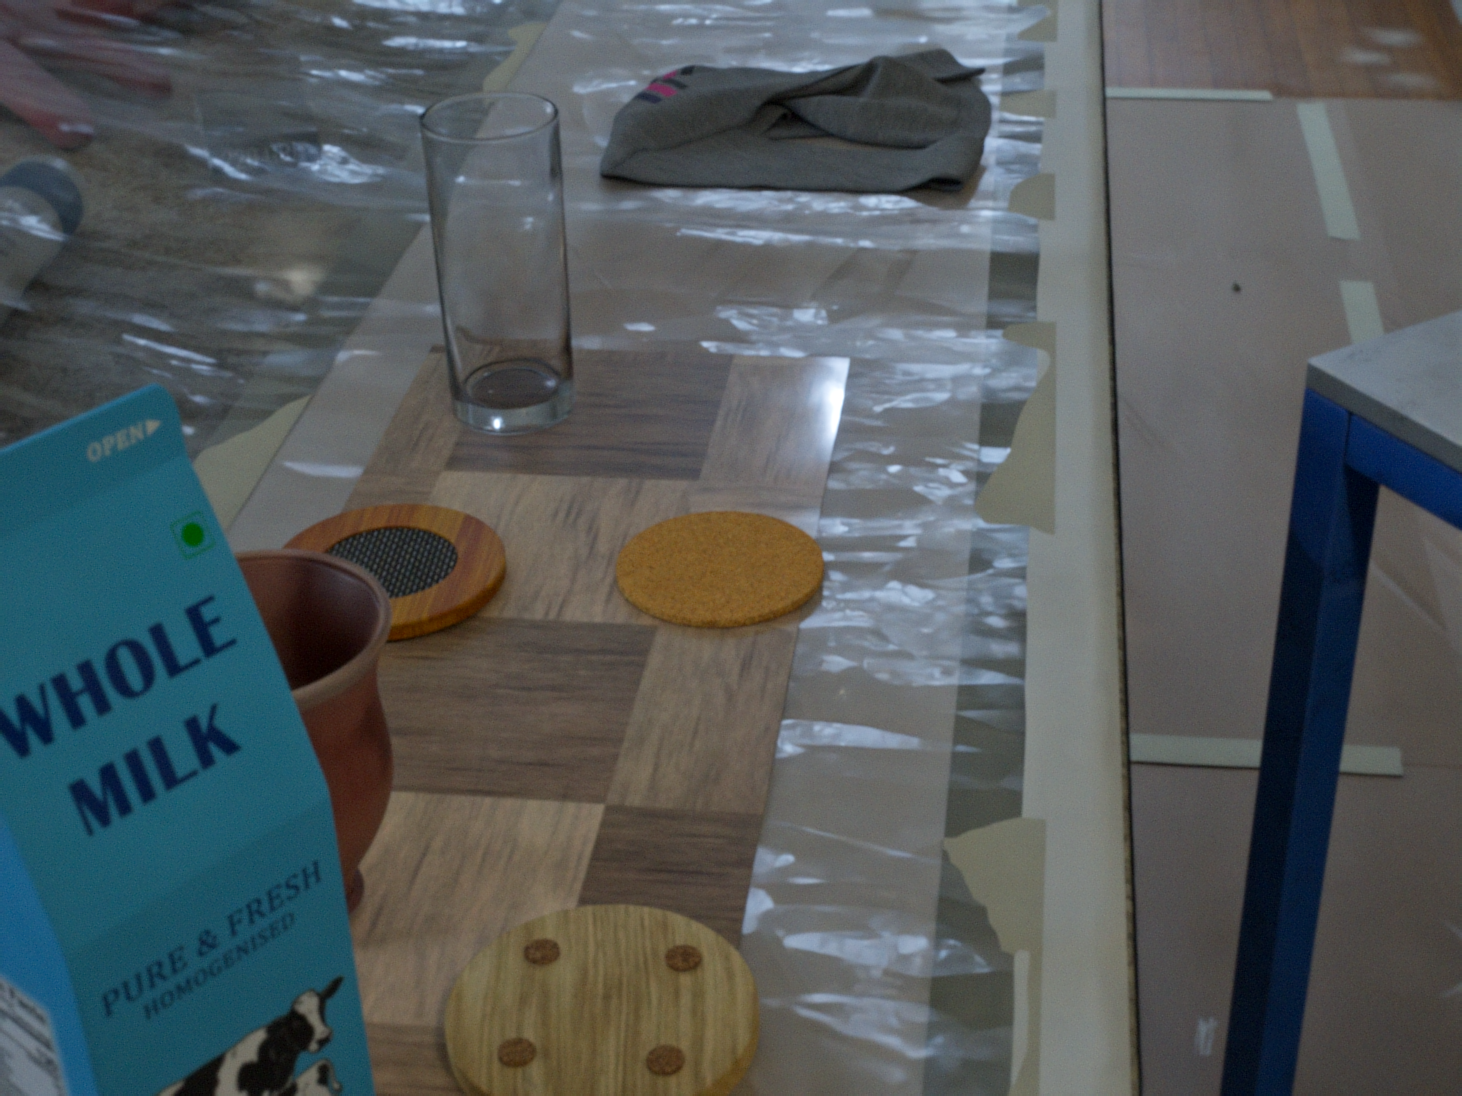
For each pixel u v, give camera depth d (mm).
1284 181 3691
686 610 919
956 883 774
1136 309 3286
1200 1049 1980
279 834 553
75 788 514
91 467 521
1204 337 3200
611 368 1121
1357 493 1138
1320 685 1195
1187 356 3150
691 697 873
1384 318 3235
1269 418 2985
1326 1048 1976
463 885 779
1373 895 2150
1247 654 2509
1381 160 3756
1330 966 2067
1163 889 2167
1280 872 1263
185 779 534
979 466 1026
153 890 528
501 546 956
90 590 520
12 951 533
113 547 525
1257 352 3155
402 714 868
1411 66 4157
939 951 744
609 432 1062
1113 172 3745
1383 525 2740
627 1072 684
